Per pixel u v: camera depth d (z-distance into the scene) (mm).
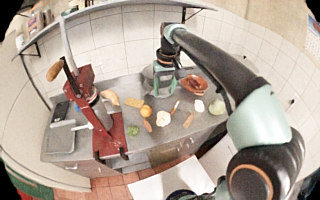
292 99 456
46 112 549
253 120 51
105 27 493
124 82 816
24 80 271
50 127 465
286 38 353
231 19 677
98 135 510
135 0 295
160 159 858
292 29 240
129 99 715
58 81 560
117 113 625
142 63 779
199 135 732
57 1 181
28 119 302
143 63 782
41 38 276
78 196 684
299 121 377
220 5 564
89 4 283
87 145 465
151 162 854
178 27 174
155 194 403
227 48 925
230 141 638
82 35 456
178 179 464
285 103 542
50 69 122
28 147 230
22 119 235
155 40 682
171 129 580
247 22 681
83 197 703
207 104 721
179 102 723
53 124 483
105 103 686
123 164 758
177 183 449
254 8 505
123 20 506
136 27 571
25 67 281
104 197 797
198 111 672
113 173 840
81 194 724
